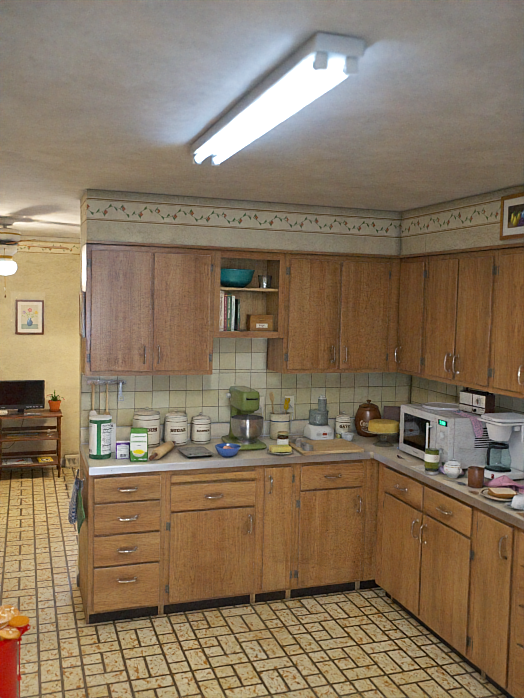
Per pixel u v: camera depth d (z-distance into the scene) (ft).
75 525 18.134
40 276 23.629
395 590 13.294
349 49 5.168
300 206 14.185
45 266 23.660
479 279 12.408
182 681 10.896
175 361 13.588
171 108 7.233
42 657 11.522
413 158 9.437
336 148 8.930
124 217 13.050
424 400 15.974
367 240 14.730
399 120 7.493
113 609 12.598
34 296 23.610
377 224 14.779
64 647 11.862
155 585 12.768
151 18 4.917
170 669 11.238
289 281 14.306
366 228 14.701
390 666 11.495
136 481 12.521
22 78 6.359
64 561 15.673
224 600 13.552
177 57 5.698
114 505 12.421
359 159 9.585
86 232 12.859
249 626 12.770
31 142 9.024
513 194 11.415
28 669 11.148
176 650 11.844
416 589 12.582
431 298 13.869
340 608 13.608
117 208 12.997
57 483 22.127
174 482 12.806
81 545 13.829
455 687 10.921
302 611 13.436
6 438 22.291
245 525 13.264
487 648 10.659
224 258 14.834
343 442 14.586
